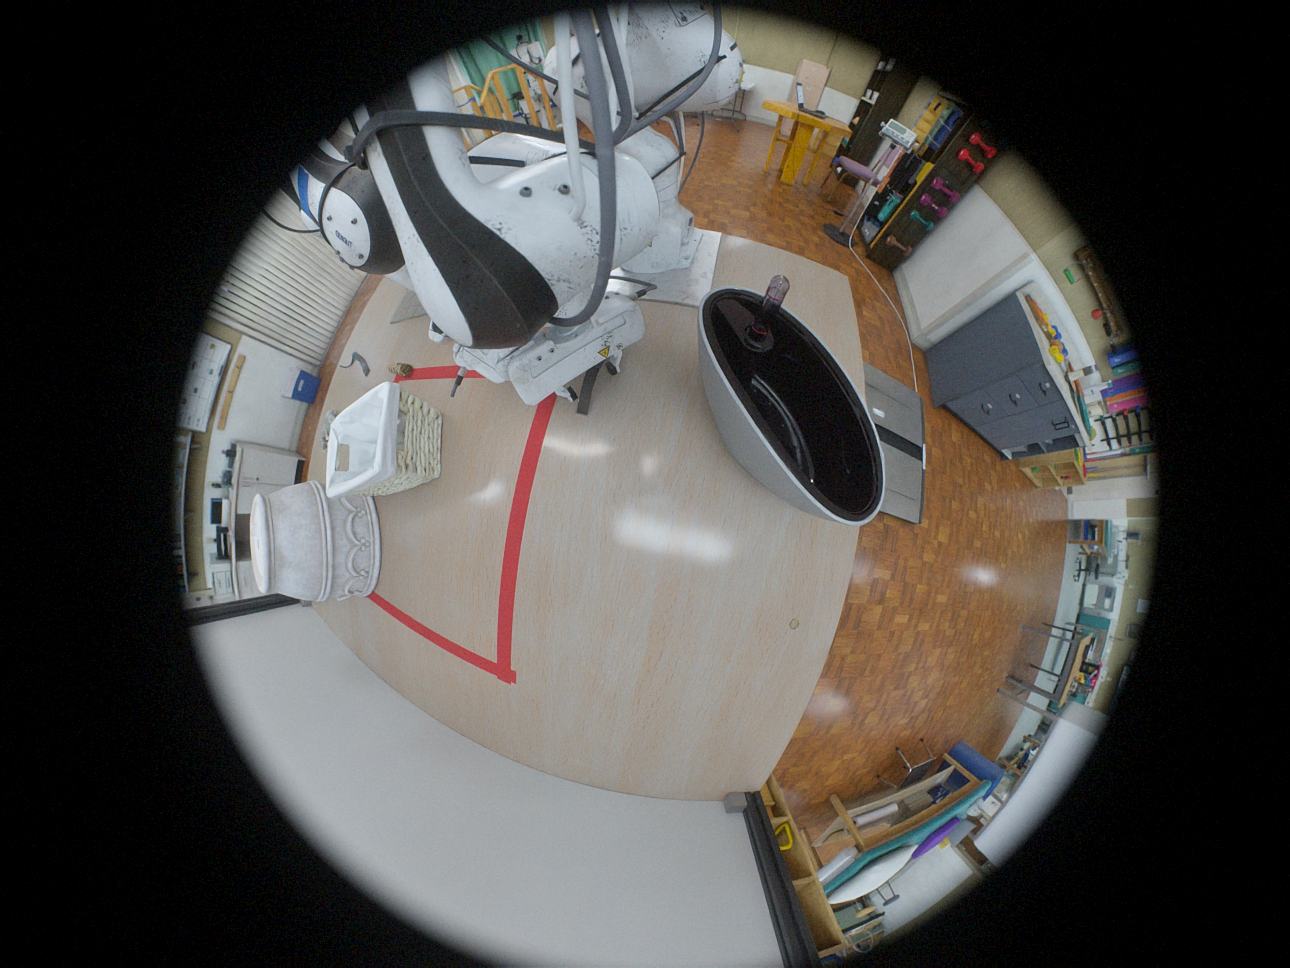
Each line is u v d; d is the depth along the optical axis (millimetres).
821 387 238
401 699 321
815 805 944
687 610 353
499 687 342
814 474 298
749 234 1176
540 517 360
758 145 1336
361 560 303
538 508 360
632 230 109
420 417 309
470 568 354
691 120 1409
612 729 339
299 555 169
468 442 366
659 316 379
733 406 216
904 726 981
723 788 329
